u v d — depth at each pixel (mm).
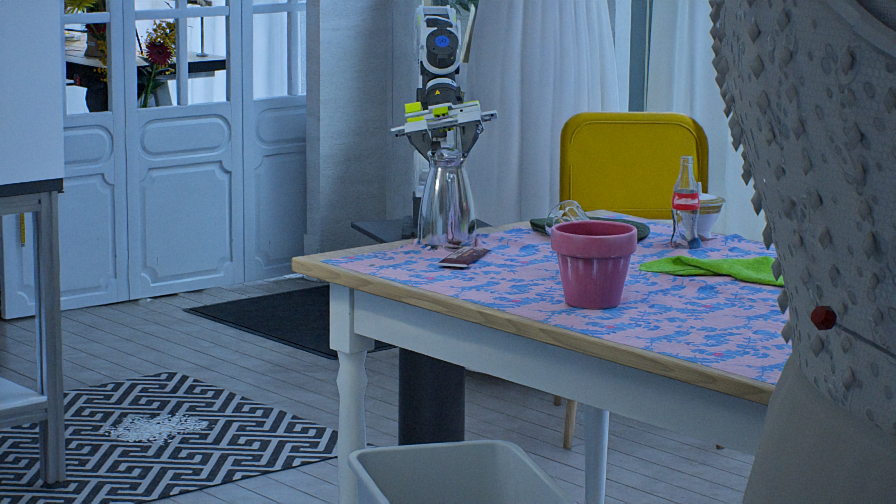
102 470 4847
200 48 7241
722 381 2880
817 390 366
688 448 5091
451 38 3771
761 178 373
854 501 343
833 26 322
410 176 6962
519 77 5560
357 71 6907
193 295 6729
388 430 5219
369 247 3752
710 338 3089
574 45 5524
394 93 6974
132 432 5158
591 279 3248
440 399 4180
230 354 5967
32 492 4679
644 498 4701
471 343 3390
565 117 5535
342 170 6933
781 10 336
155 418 5284
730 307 3296
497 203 5602
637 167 5352
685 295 3379
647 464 4957
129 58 6461
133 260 6591
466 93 5683
